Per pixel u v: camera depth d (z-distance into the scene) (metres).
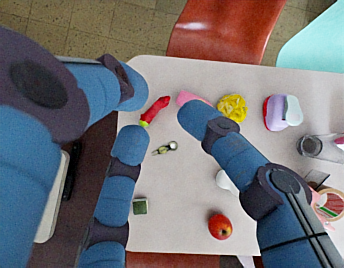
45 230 0.732
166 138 0.471
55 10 1.163
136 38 1.193
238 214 0.483
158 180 0.471
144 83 0.070
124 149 0.087
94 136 1.184
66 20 1.167
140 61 0.465
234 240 0.483
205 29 0.735
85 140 1.181
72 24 1.170
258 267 0.642
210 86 0.476
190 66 0.472
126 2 1.187
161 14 1.201
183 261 0.782
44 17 1.160
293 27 1.253
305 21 1.257
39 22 1.158
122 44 1.189
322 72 0.493
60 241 1.179
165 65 0.469
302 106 0.490
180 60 0.471
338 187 0.499
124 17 1.188
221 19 0.691
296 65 0.800
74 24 1.170
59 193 0.739
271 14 0.603
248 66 0.481
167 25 1.204
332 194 0.455
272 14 0.602
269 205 0.051
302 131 0.491
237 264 1.115
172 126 0.471
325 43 0.766
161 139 0.470
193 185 0.476
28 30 1.155
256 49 0.739
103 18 1.180
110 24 1.183
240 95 0.451
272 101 0.449
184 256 0.785
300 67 0.805
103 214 0.073
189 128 0.085
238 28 0.707
